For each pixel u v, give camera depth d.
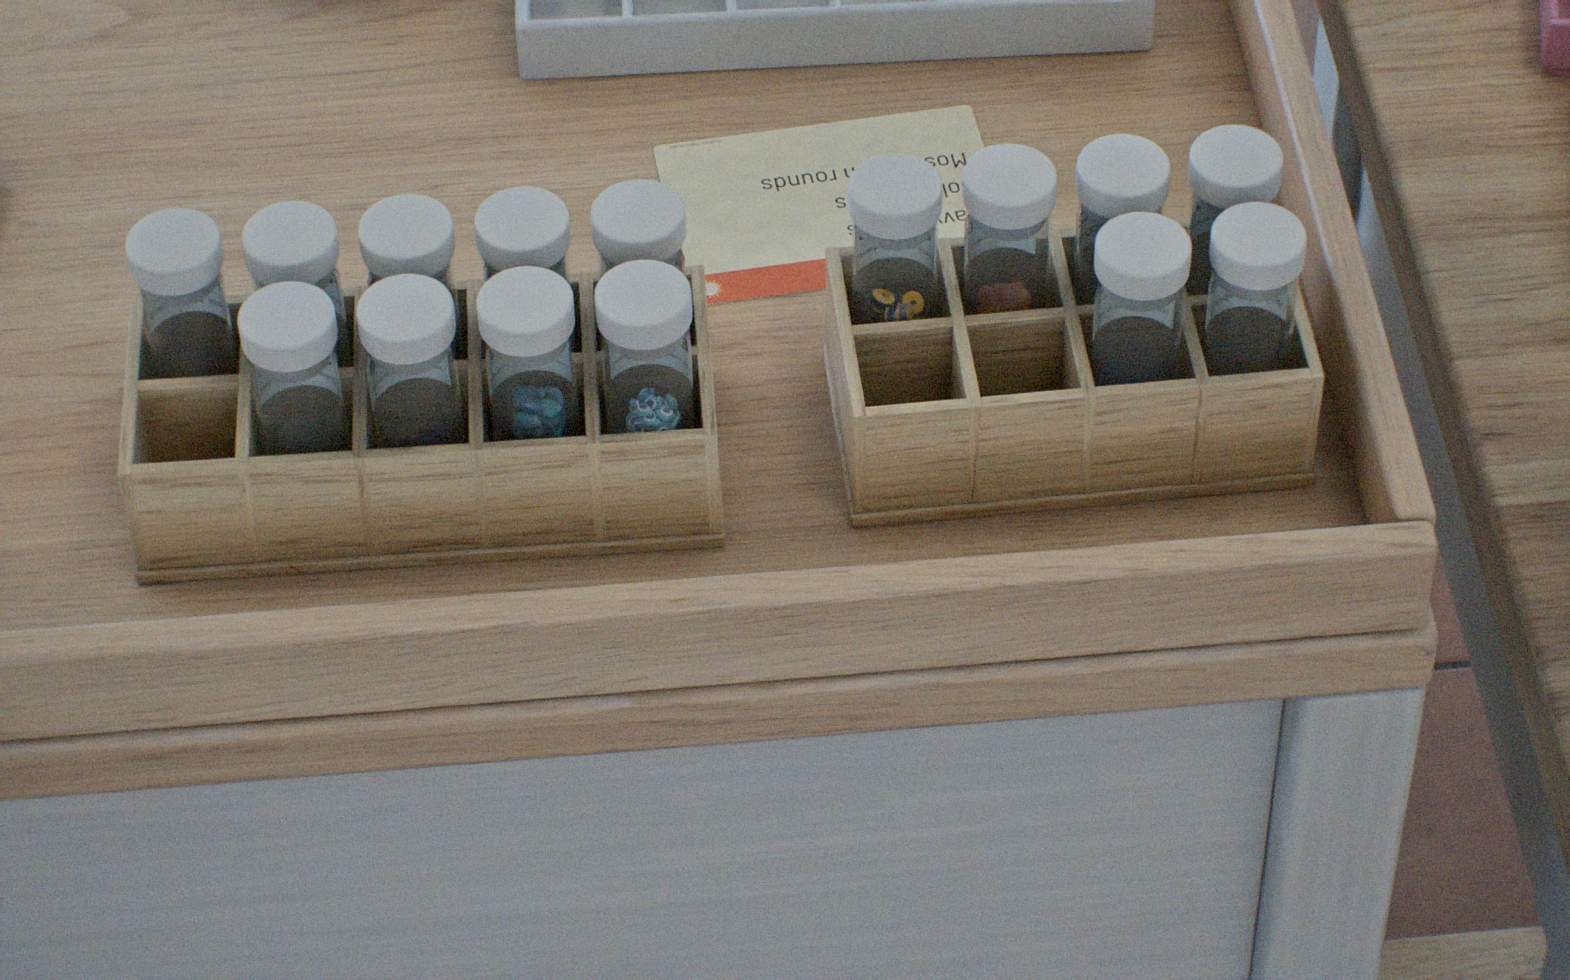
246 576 1.066
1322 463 1.090
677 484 1.053
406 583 1.064
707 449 1.043
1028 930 1.151
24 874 1.089
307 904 1.111
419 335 1.013
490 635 1.010
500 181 1.182
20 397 1.119
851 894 1.130
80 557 1.073
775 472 1.092
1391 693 1.062
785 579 1.016
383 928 1.122
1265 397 1.056
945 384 1.086
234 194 1.180
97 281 1.154
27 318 1.143
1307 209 1.123
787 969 1.155
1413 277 1.250
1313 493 1.082
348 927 1.120
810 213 1.168
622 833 1.099
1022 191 1.049
